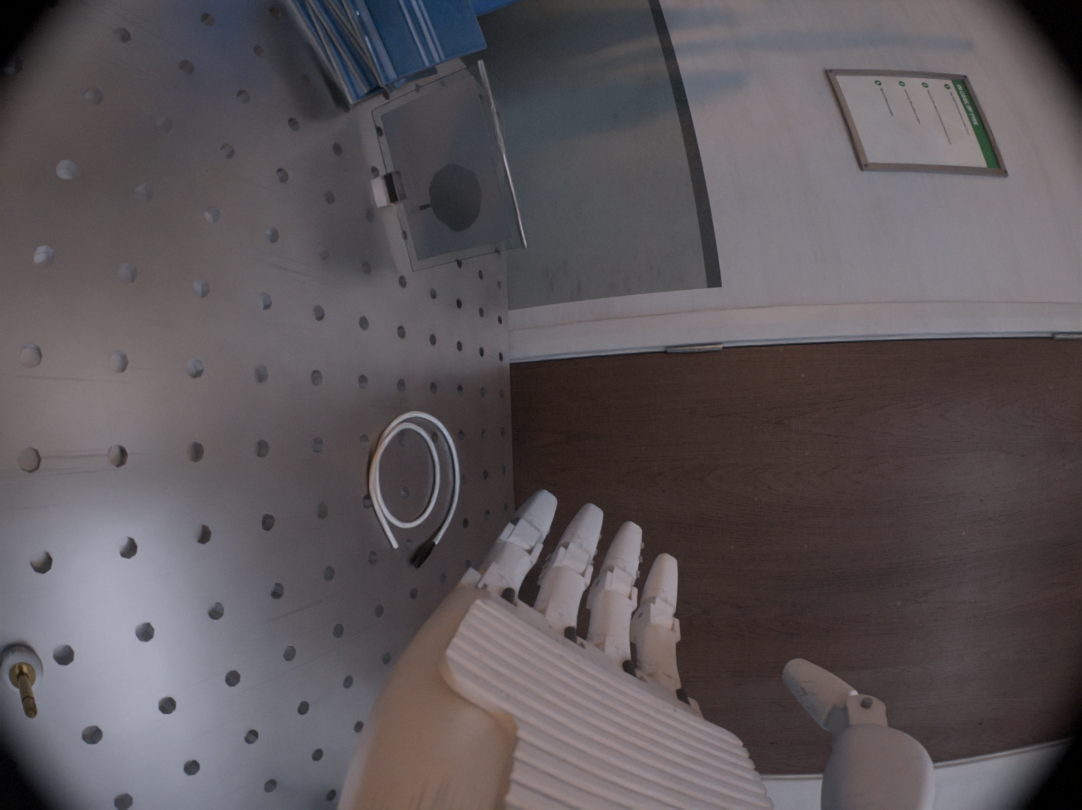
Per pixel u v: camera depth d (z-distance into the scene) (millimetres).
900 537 520
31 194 108
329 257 321
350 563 330
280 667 247
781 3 574
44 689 99
